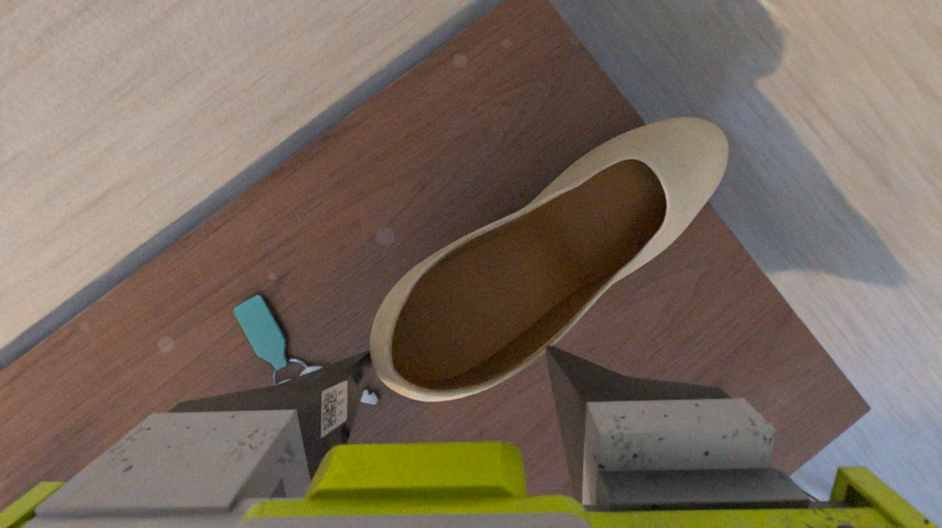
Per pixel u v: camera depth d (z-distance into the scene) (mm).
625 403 94
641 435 84
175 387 260
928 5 202
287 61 222
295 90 247
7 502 255
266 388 116
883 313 347
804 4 247
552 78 271
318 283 264
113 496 75
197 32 174
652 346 264
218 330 261
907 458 446
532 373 263
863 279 342
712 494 80
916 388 370
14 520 82
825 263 365
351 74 269
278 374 261
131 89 176
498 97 270
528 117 270
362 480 60
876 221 299
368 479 61
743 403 92
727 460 85
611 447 85
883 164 269
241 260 264
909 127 243
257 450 85
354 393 139
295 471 96
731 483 82
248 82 217
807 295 413
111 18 148
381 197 266
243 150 263
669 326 265
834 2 234
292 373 261
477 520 55
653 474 86
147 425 95
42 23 136
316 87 257
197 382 260
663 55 368
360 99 302
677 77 371
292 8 195
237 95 219
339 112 299
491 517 56
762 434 83
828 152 296
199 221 301
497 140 269
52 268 240
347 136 268
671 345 265
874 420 452
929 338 325
